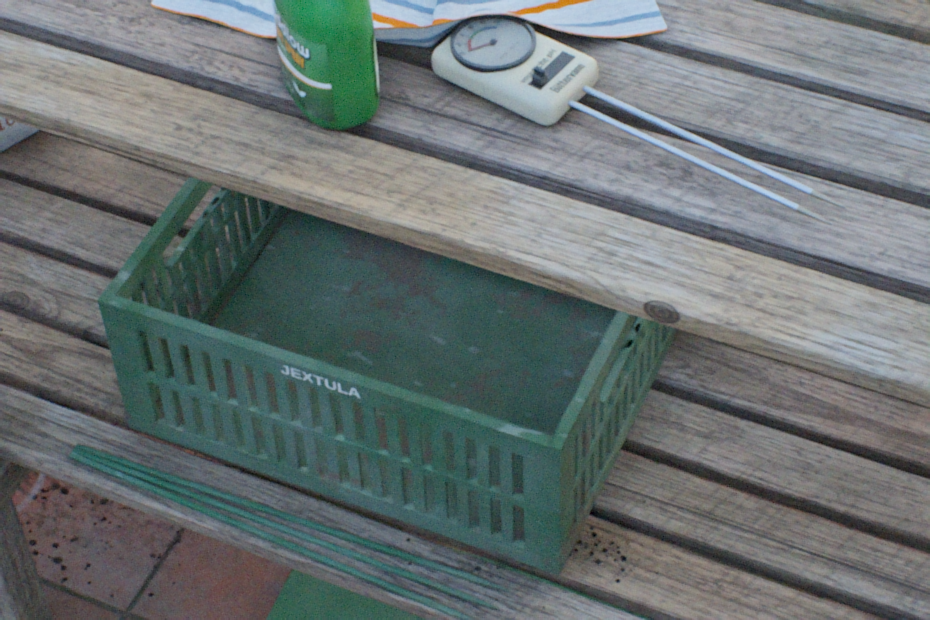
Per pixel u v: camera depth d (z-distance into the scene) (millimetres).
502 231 1166
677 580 1589
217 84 1276
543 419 1699
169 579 1974
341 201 1189
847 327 1103
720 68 1254
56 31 1311
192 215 1894
